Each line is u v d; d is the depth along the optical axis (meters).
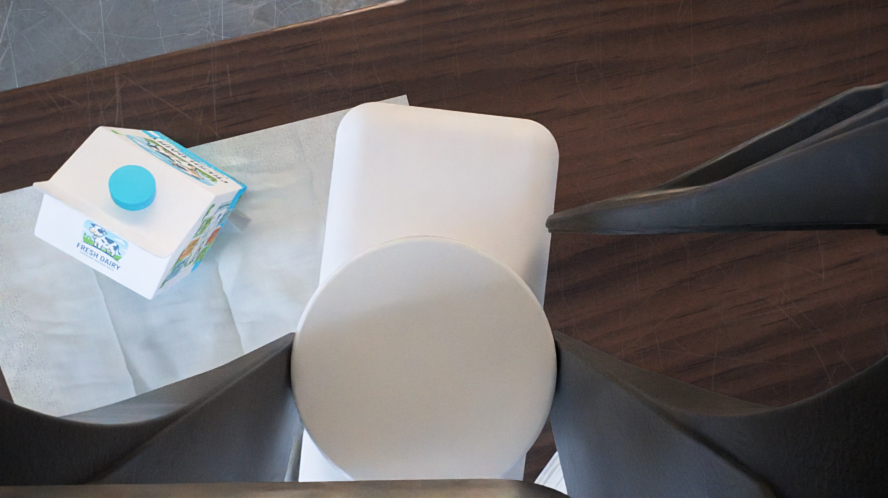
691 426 0.075
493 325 0.131
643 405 0.087
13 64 0.386
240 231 0.382
